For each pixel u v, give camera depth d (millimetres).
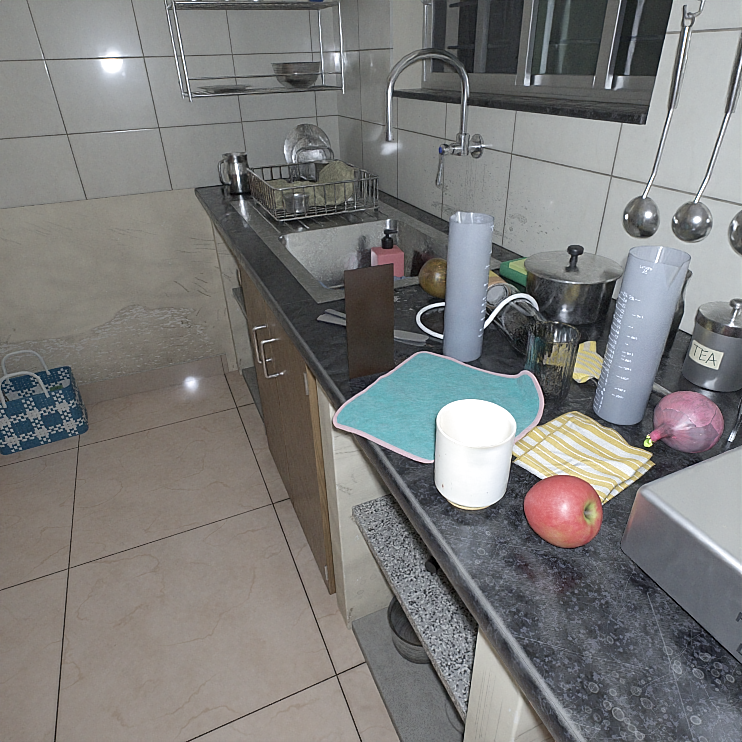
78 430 2061
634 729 375
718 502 427
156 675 1250
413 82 1676
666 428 601
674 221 768
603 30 1064
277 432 1587
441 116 1427
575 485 488
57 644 1324
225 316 2327
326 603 1402
